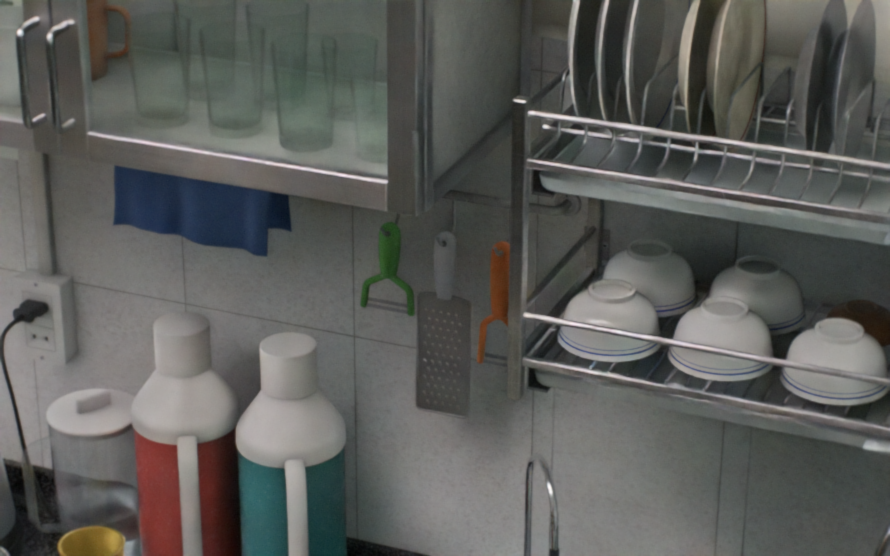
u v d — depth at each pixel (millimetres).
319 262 2721
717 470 2615
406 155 2213
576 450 2683
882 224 2180
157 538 2786
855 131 2262
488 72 2380
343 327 2747
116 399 2858
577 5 2178
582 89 2268
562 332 2350
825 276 2457
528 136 2223
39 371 2975
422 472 2789
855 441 2232
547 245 2583
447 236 2558
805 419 2222
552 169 2221
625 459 2660
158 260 2819
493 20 2367
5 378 2812
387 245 2590
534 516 2748
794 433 2258
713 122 2300
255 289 2777
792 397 2334
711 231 2491
